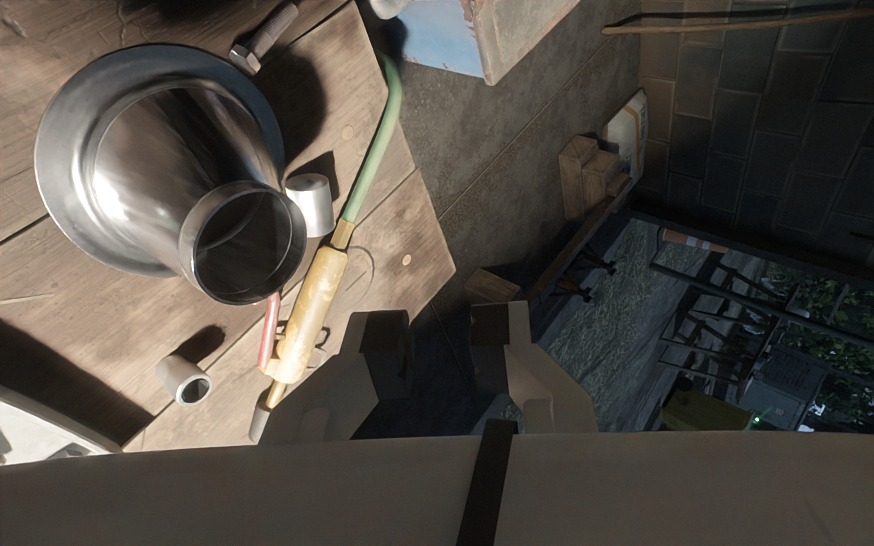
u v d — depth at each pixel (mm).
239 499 97
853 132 2566
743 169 3012
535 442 98
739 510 84
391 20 579
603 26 2528
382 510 91
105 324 389
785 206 3021
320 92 447
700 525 83
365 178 489
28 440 381
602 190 2641
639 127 2971
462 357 2688
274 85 415
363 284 570
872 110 2471
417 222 599
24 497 105
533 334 3237
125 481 104
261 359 486
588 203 2773
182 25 355
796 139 2727
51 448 393
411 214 586
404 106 1777
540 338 3338
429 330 2375
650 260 4417
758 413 9273
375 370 138
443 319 2428
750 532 82
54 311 363
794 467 88
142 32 341
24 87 314
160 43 350
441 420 2762
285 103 428
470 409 2967
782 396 8559
